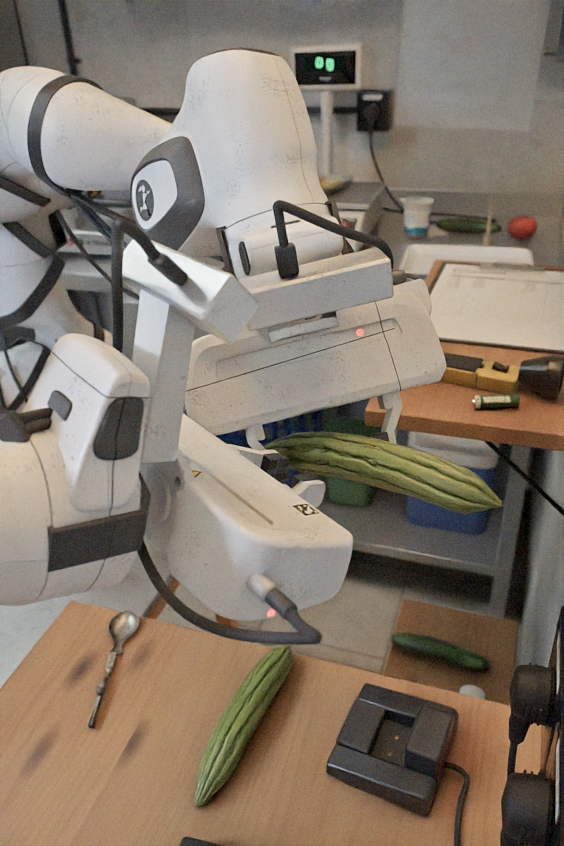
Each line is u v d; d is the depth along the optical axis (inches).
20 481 12.32
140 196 22.77
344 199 65.82
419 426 30.54
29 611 44.26
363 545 70.80
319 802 25.59
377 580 77.06
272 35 72.78
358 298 16.44
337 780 26.27
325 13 70.15
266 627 72.04
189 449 16.97
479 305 40.15
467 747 27.16
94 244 65.94
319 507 75.93
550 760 17.20
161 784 26.47
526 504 87.12
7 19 77.85
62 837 24.95
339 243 18.15
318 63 67.93
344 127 74.97
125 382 12.64
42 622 43.41
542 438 28.91
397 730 27.59
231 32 73.95
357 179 77.24
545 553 54.75
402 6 67.70
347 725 27.26
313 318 19.87
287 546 13.37
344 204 64.63
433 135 72.47
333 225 15.88
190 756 27.40
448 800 25.42
